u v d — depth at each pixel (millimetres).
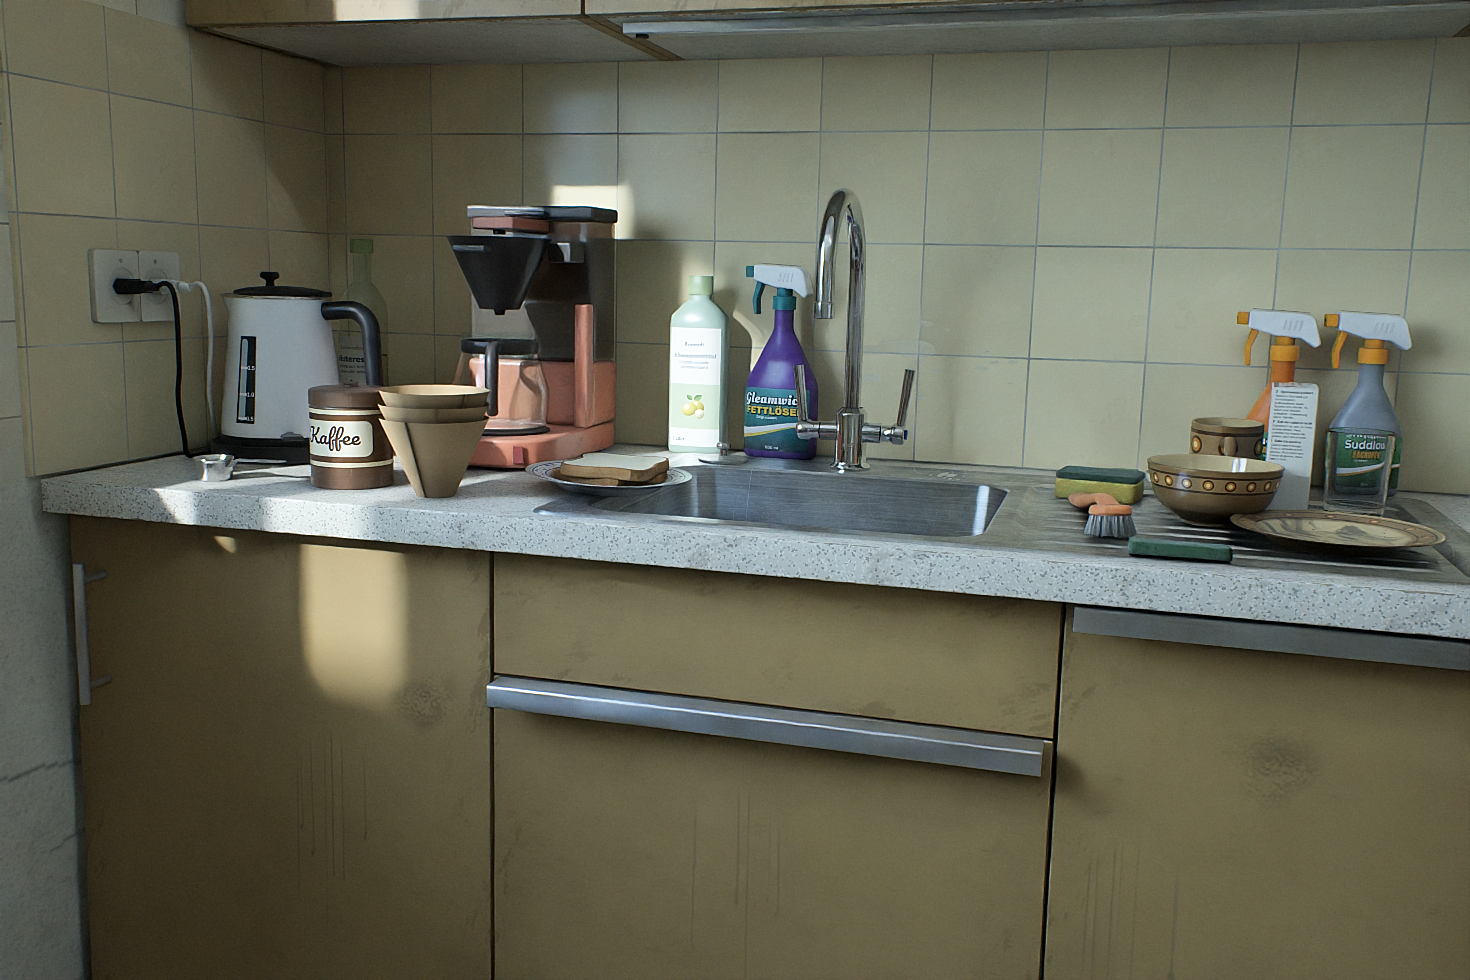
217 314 1832
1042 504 1555
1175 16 1434
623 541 1340
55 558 1593
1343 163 1656
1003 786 1303
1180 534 1377
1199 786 1249
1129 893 1283
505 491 1531
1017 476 1730
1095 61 1720
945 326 1823
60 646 1611
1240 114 1681
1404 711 1189
